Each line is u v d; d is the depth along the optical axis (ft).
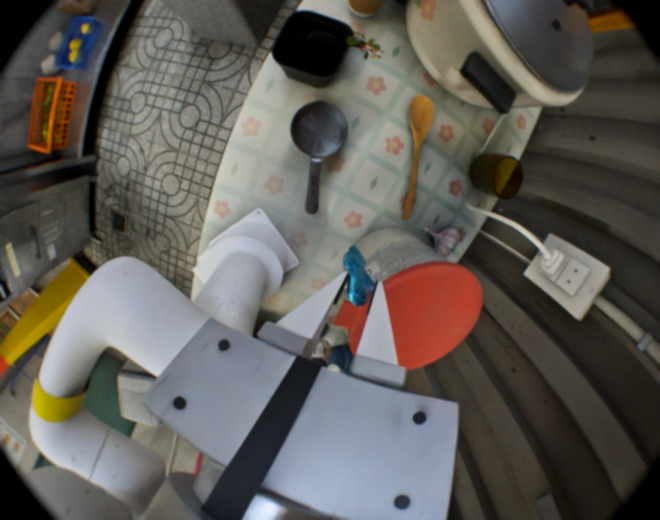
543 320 0.854
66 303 2.682
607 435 0.260
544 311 0.866
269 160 1.059
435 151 1.103
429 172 1.161
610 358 0.432
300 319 0.420
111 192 3.080
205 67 2.418
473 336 1.272
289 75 0.799
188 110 2.730
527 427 0.652
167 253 3.898
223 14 1.414
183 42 2.079
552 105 0.493
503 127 1.030
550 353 0.706
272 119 0.960
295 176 1.115
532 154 1.154
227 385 0.263
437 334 0.993
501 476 0.607
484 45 0.418
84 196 2.599
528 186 1.107
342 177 1.142
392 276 0.815
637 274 0.400
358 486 0.172
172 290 0.521
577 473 0.289
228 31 1.870
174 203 3.454
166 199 3.391
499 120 0.949
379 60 0.846
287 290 1.449
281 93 0.900
